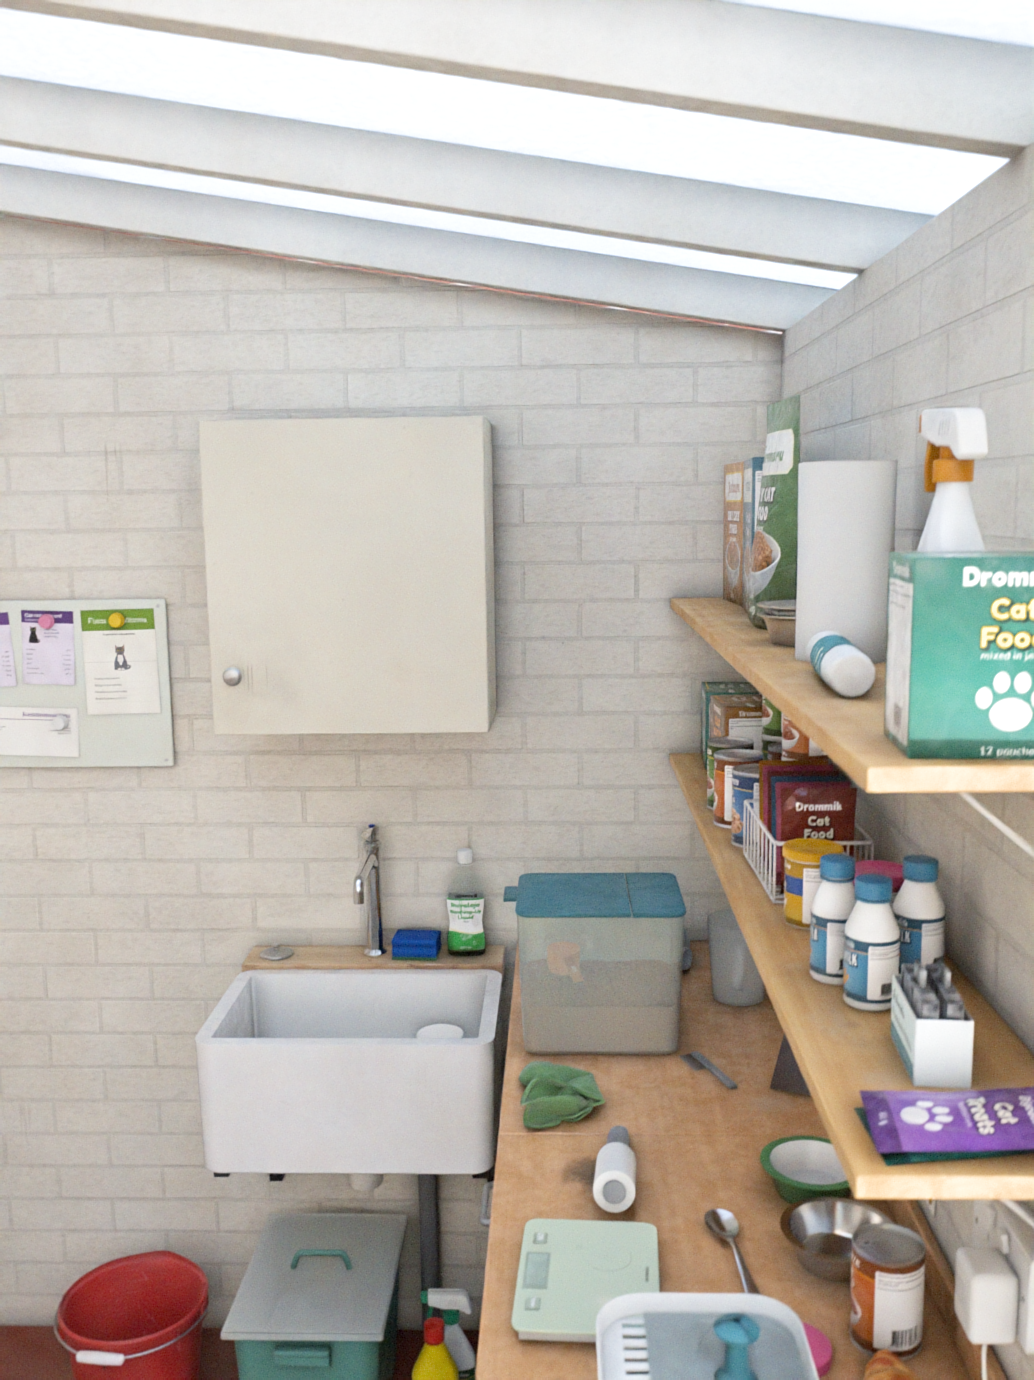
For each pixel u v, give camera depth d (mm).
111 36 1491
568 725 2504
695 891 2545
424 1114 2145
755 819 1683
